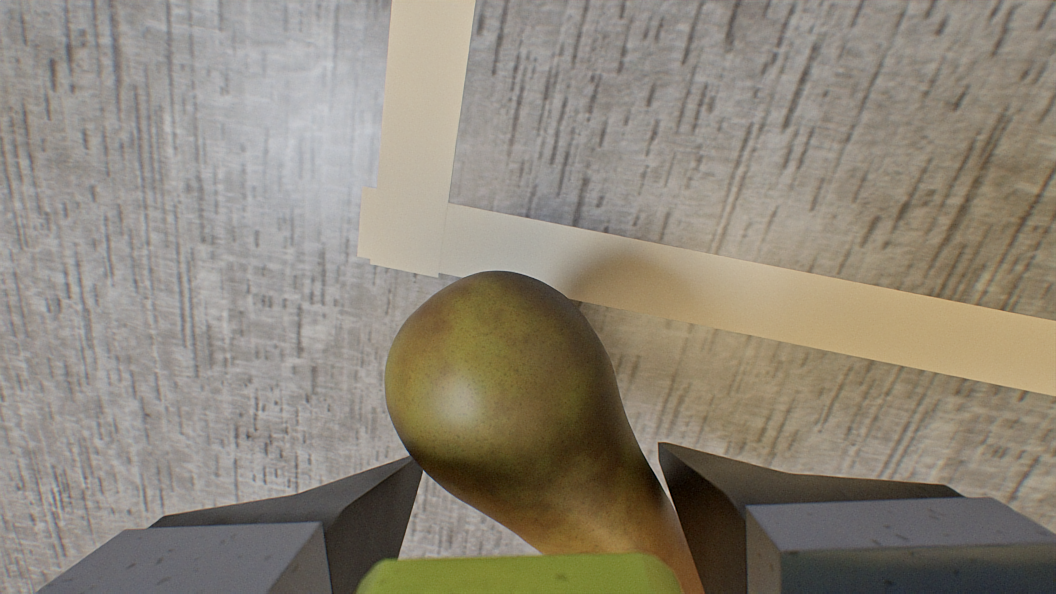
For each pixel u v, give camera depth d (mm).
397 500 119
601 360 113
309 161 202
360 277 217
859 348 204
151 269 226
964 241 186
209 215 214
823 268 195
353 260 214
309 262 217
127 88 199
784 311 202
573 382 104
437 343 105
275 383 240
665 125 183
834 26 168
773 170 185
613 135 186
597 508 109
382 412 239
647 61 177
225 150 204
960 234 186
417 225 206
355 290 219
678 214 194
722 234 195
